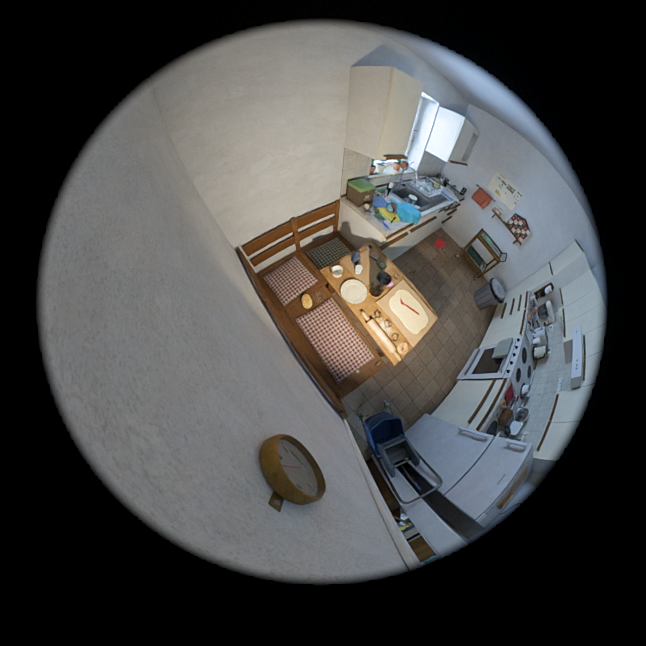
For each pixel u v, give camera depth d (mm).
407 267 2103
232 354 214
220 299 299
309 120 553
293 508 59
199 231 365
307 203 1193
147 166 101
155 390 57
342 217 1505
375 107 420
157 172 144
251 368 247
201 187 586
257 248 1237
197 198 511
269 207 1019
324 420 425
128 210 70
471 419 743
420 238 2026
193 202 411
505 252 1460
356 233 1484
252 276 1033
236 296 449
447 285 2007
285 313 1372
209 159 482
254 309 614
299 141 672
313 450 201
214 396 116
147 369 60
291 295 1397
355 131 665
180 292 157
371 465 1088
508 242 1322
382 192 1345
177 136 252
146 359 63
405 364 1630
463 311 1852
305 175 941
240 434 107
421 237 2016
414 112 411
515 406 519
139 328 69
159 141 132
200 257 292
